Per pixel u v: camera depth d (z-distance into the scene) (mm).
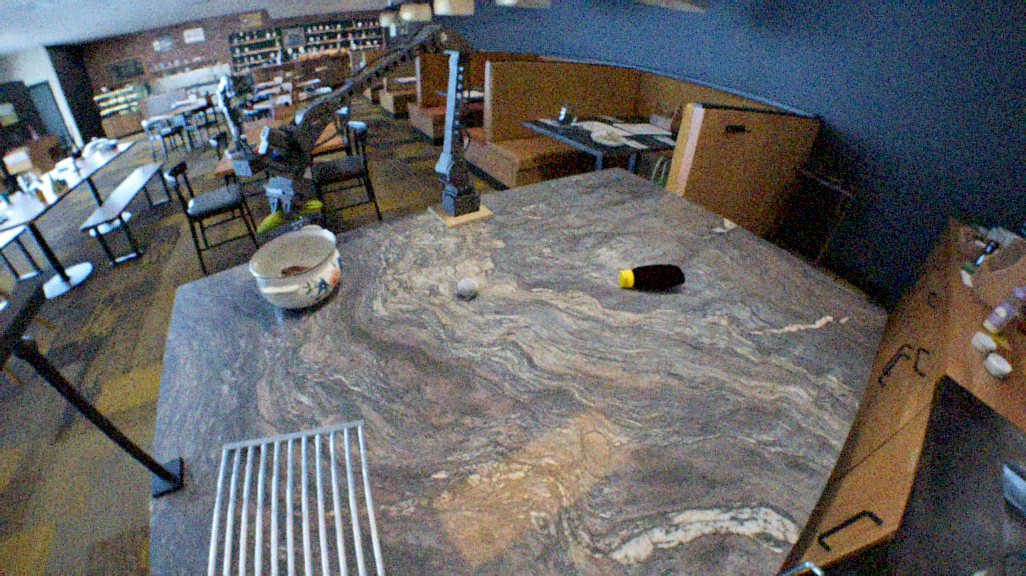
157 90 7968
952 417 449
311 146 697
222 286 835
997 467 352
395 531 435
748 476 511
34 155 3450
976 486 336
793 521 438
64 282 1863
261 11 8769
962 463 373
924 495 346
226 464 462
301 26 9768
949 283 885
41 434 985
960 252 1121
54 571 625
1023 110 1107
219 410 546
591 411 624
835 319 851
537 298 872
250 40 9085
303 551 390
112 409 1197
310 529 417
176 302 767
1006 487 356
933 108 1565
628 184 1522
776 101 2472
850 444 961
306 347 698
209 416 532
